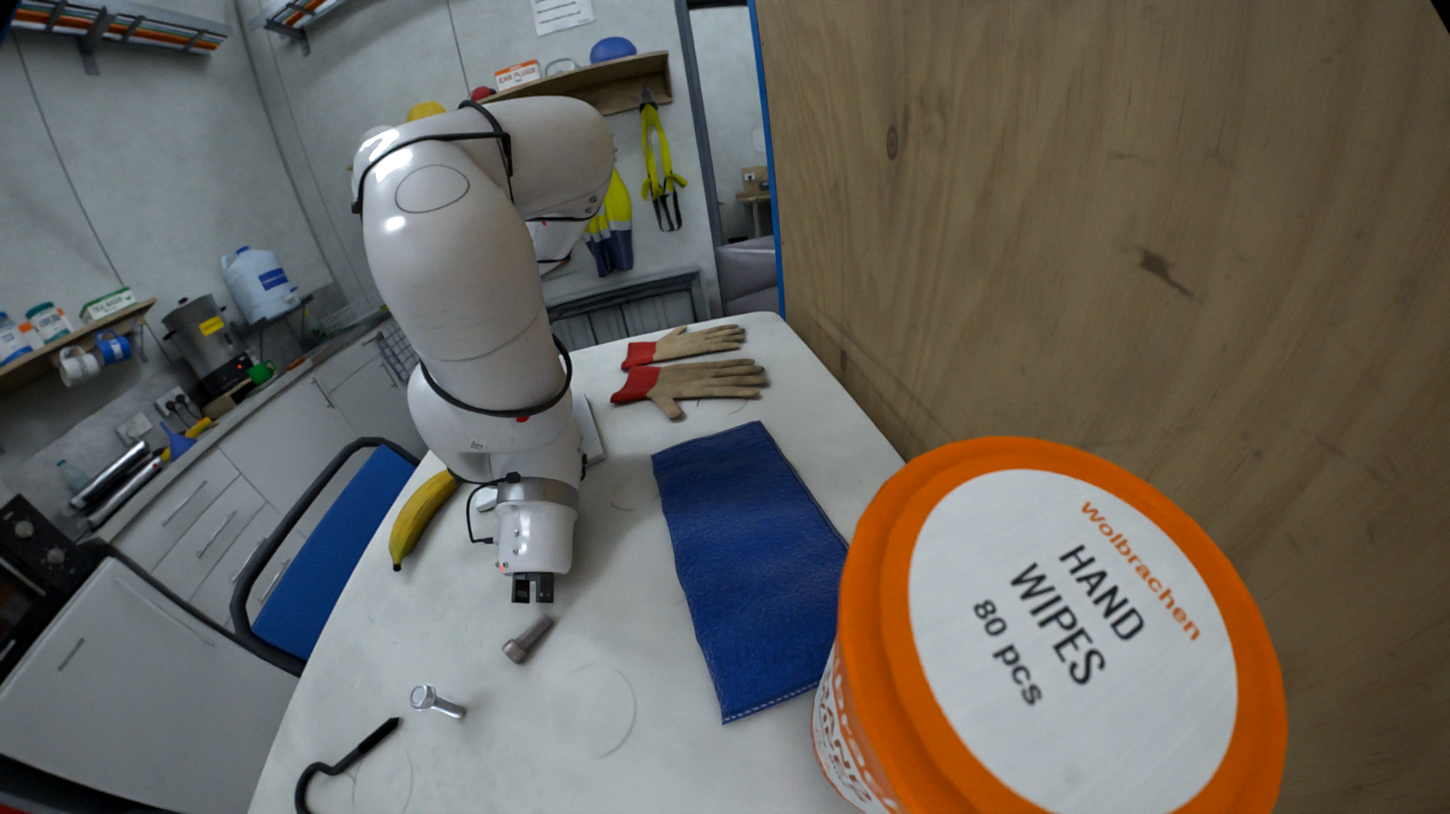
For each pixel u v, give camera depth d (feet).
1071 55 0.314
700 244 6.183
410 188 0.327
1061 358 0.585
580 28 3.640
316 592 1.042
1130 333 0.417
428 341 0.428
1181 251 0.289
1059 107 0.389
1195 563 0.169
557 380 0.729
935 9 0.514
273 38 1.943
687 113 4.781
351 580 0.990
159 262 1.548
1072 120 0.378
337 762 0.479
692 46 4.110
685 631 0.812
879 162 1.015
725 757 0.572
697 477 1.218
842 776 0.326
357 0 2.241
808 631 0.713
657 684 0.711
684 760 0.573
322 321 4.557
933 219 0.868
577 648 0.794
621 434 1.526
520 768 0.553
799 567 0.880
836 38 0.924
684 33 3.957
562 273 6.028
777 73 1.497
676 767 0.562
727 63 9.840
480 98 3.499
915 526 0.278
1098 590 0.190
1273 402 0.198
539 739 0.609
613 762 0.574
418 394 0.627
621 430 1.551
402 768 0.510
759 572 0.893
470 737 0.599
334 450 3.631
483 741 0.595
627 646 0.792
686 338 2.215
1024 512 0.262
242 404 2.426
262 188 2.948
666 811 0.492
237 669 1.494
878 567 0.256
